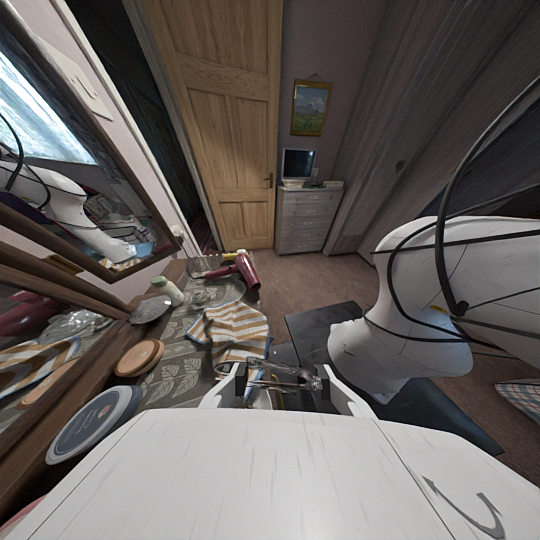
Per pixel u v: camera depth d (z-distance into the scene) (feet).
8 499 0.599
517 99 0.416
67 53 1.306
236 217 5.456
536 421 2.429
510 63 2.908
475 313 0.413
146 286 1.558
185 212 10.161
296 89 3.757
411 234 0.523
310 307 3.958
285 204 4.502
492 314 0.388
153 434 0.212
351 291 4.524
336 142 4.748
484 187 4.498
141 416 0.239
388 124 3.329
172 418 0.229
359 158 4.103
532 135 3.977
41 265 0.693
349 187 4.562
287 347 3.016
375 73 3.605
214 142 3.827
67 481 0.187
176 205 2.383
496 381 2.796
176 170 10.068
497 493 0.171
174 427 0.217
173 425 0.219
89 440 0.617
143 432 0.216
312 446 0.187
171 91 3.257
